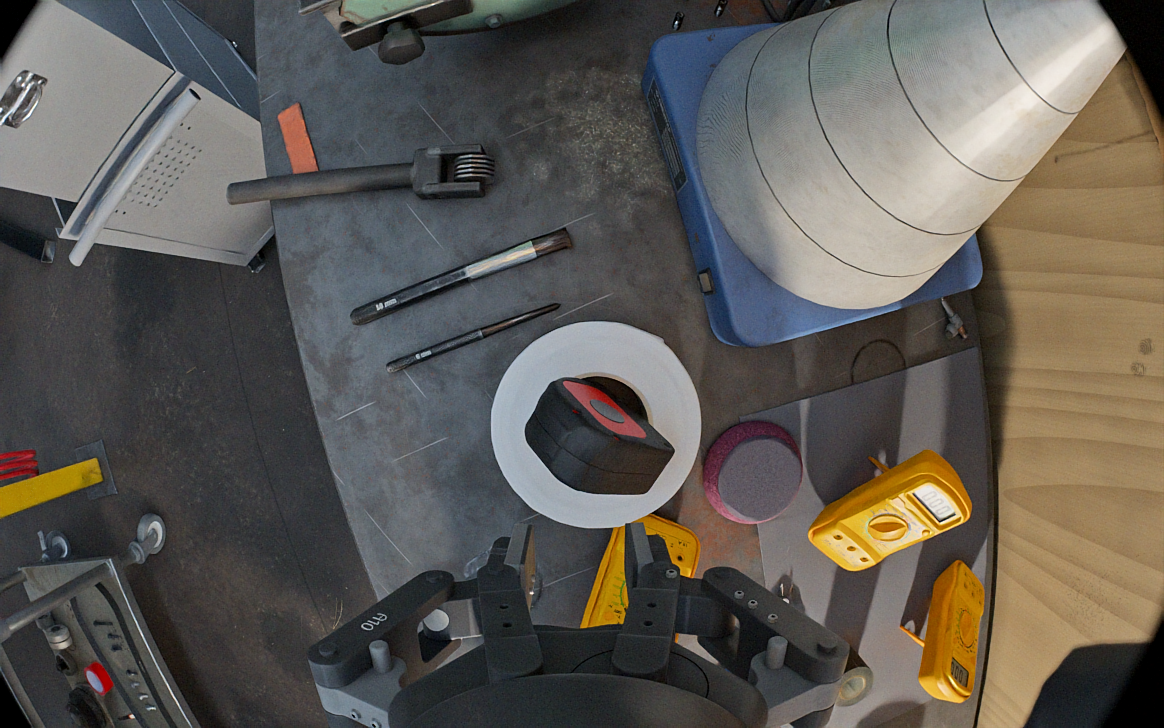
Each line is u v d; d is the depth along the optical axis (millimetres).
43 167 505
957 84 187
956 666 402
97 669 1132
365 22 340
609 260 480
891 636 501
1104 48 112
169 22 764
